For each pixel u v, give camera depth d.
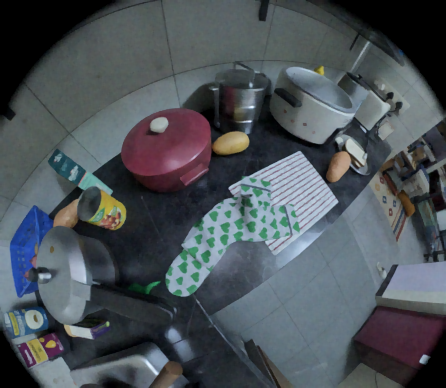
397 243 1.236
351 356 0.895
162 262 0.311
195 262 0.312
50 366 0.133
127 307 0.173
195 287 0.299
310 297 1.079
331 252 1.179
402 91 0.242
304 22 0.165
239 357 0.264
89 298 0.167
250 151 0.389
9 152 0.096
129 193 0.346
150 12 0.085
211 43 0.210
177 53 0.206
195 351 0.264
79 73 0.118
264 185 0.357
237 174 0.369
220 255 0.316
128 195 0.345
